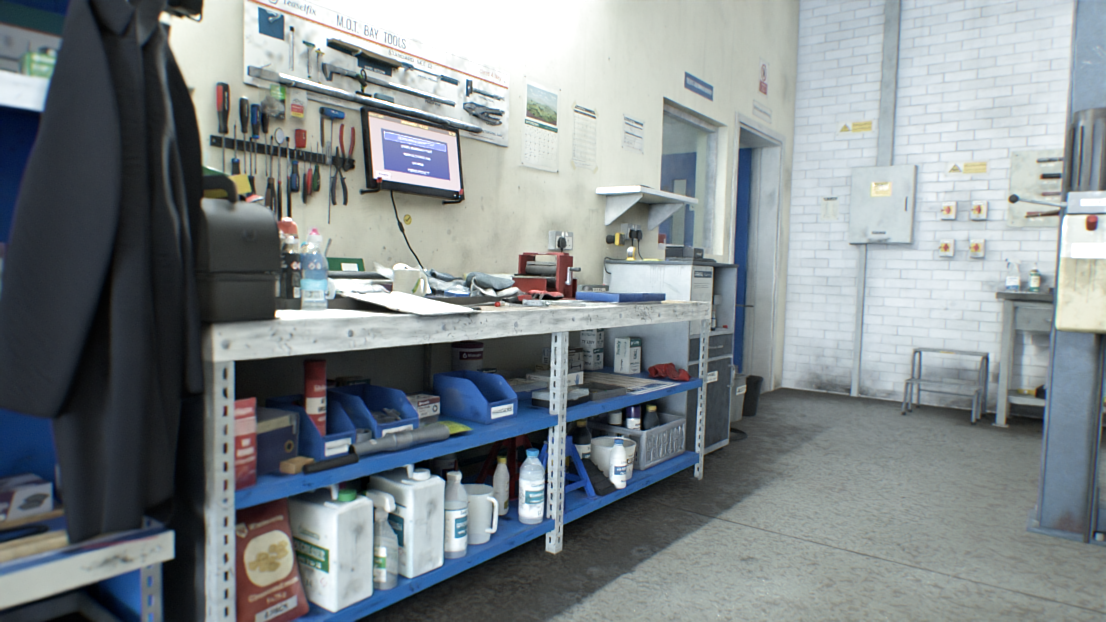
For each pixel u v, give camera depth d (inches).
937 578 88.06
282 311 67.79
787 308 238.45
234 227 54.45
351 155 94.18
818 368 232.85
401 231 99.61
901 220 211.28
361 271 93.12
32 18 54.84
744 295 232.58
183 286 51.04
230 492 55.81
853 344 225.90
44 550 48.02
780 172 226.24
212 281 53.11
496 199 117.98
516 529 88.36
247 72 81.29
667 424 121.92
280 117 84.78
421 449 72.34
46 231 44.62
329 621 64.38
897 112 215.73
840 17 224.82
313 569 66.78
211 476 55.06
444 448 75.01
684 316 118.47
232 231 54.26
